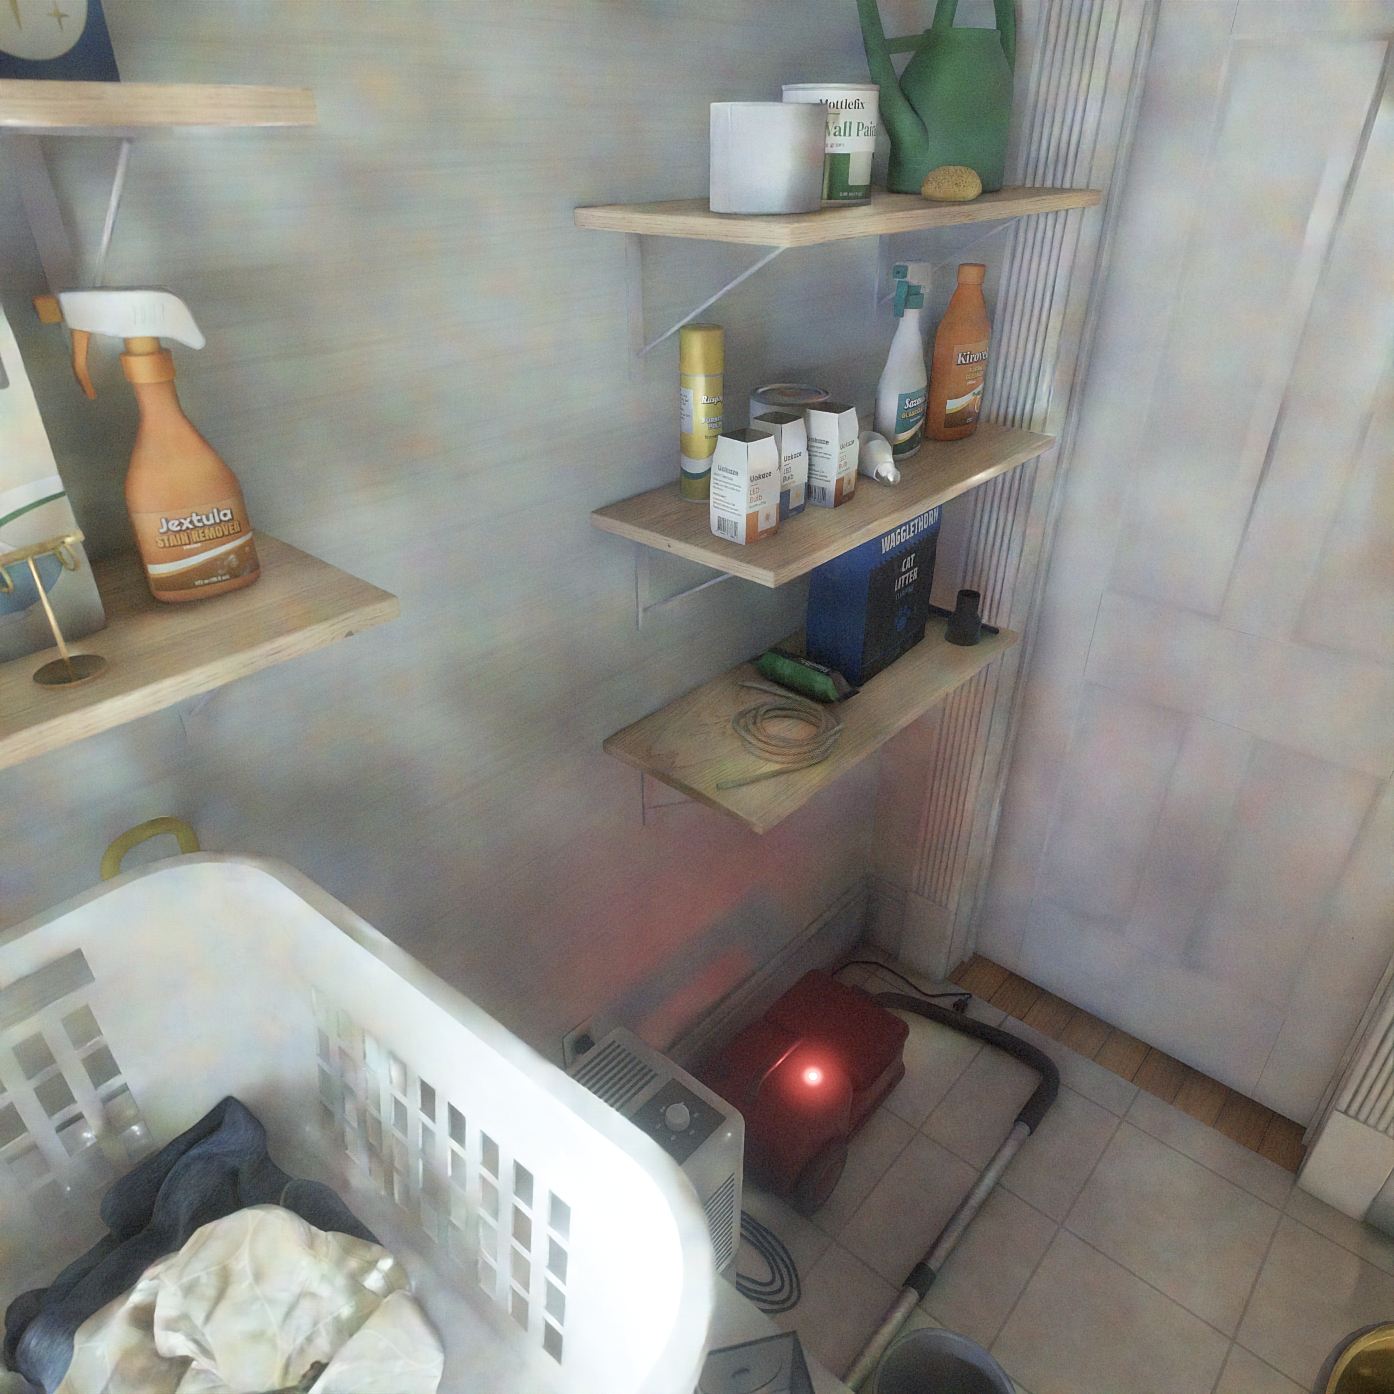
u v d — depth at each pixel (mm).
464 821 1283
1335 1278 1737
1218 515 1662
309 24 826
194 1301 638
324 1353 637
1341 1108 1770
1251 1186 1887
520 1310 750
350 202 902
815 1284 1727
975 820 2107
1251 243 1486
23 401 634
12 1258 751
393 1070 939
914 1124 2003
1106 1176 1905
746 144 976
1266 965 1913
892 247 1576
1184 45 1445
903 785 2199
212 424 876
